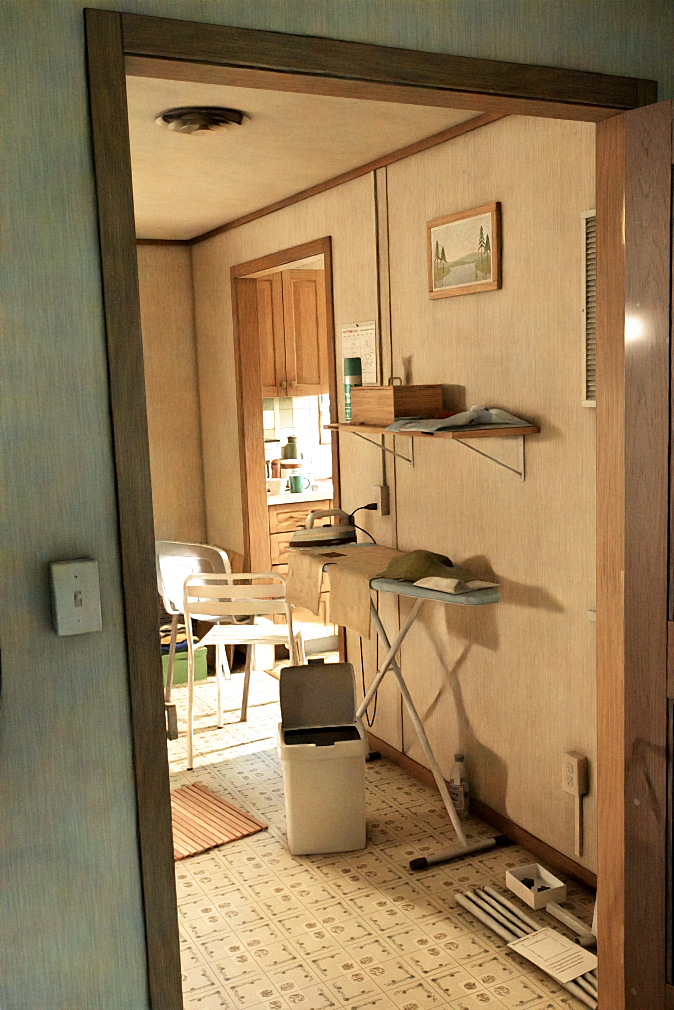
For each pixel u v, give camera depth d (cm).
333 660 546.3
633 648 209.7
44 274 153.8
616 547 216.4
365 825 328.2
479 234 313.6
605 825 228.4
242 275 496.3
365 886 304.3
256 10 164.4
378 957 267.2
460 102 189.8
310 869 316.0
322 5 169.4
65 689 161.9
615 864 226.5
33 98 150.5
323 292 564.0
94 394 159.0
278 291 551.8
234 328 509.3
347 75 171.8
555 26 190.8
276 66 165.7
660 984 213.8
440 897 296.4
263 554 525.9
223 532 556.3
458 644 350.0
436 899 295.4
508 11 185.9
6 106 148.9
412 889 301.6
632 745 212.7
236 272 499.8
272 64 165.3
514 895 296.1
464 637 346.1
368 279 383.0
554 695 304.2
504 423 296.3
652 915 213.5
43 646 159.6
